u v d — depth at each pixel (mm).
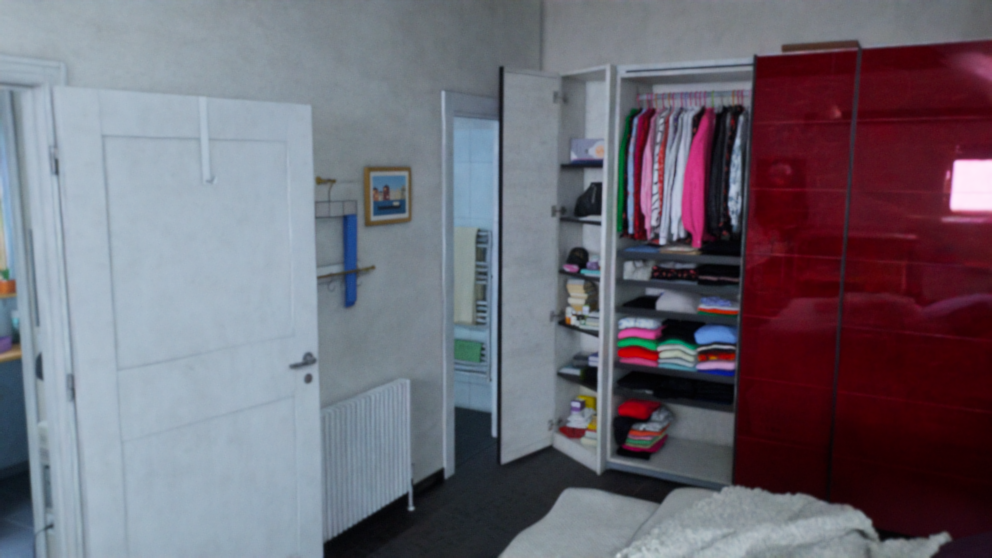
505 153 4597
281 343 3147
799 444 4254
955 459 3875
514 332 4818
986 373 3768
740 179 4291
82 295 2547
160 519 2838
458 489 4540
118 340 2658
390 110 3990
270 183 3048
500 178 4604
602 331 4638
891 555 2339
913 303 3876
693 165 4394
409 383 4126
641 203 4581
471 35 4595
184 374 2842
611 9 5102
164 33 2837
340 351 3794
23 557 3782
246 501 3105
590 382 4918
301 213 3160
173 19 2865
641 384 4709
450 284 4568
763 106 4131
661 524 2468
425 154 4283
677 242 5052
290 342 3180
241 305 3002
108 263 2600
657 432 4763
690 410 5148
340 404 3727
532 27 5238
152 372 2750
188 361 2849
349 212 3774
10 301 4945
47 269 2585
